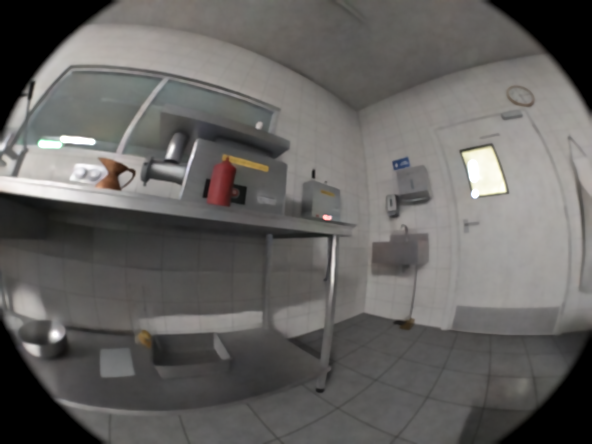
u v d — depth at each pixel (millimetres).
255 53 1165
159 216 526
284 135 1308
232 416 347
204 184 567
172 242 797
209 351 630
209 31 761
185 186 525
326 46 1091
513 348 417
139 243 684
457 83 993
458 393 324
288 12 654
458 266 1112
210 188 518
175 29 588
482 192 4318
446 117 1200
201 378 419
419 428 212
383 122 1822
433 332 1055
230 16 625
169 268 770
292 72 1454
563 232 384
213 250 933
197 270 863
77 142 1655
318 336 1229
